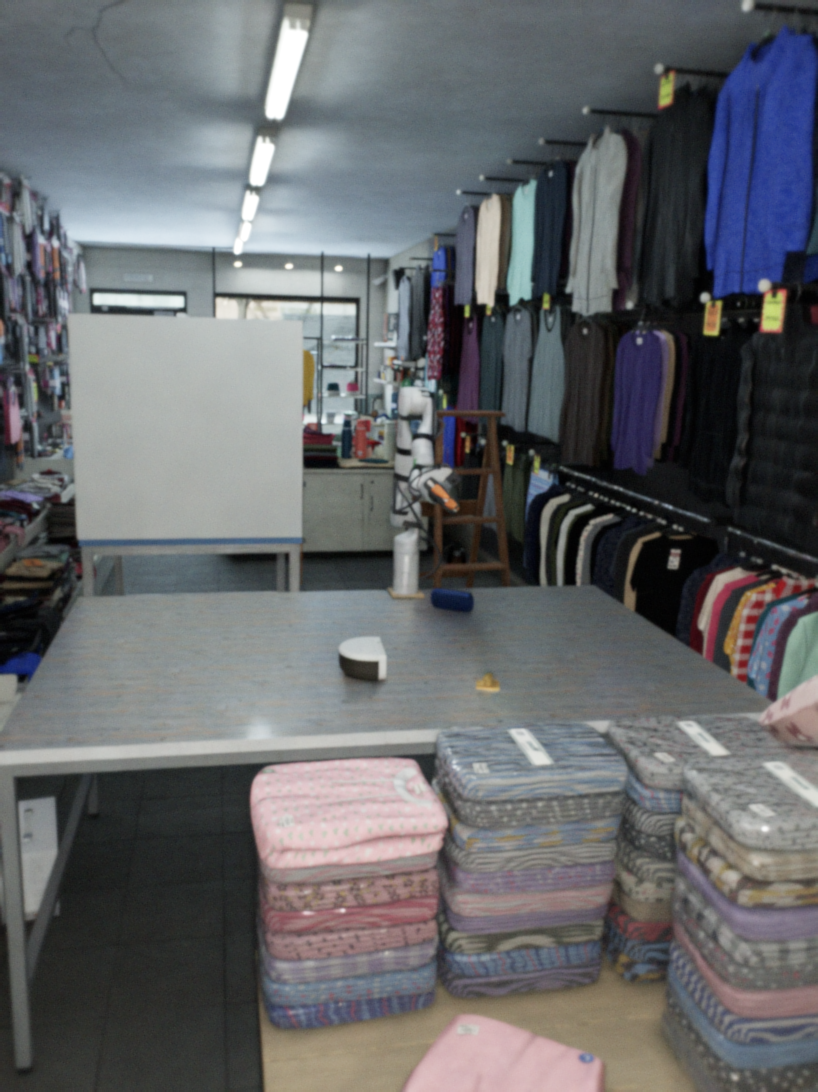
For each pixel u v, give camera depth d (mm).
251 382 4271
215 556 7680
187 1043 2334
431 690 2480
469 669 2650
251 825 3400
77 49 3543
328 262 11568
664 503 3875
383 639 2903
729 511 3918
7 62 3733
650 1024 1764
